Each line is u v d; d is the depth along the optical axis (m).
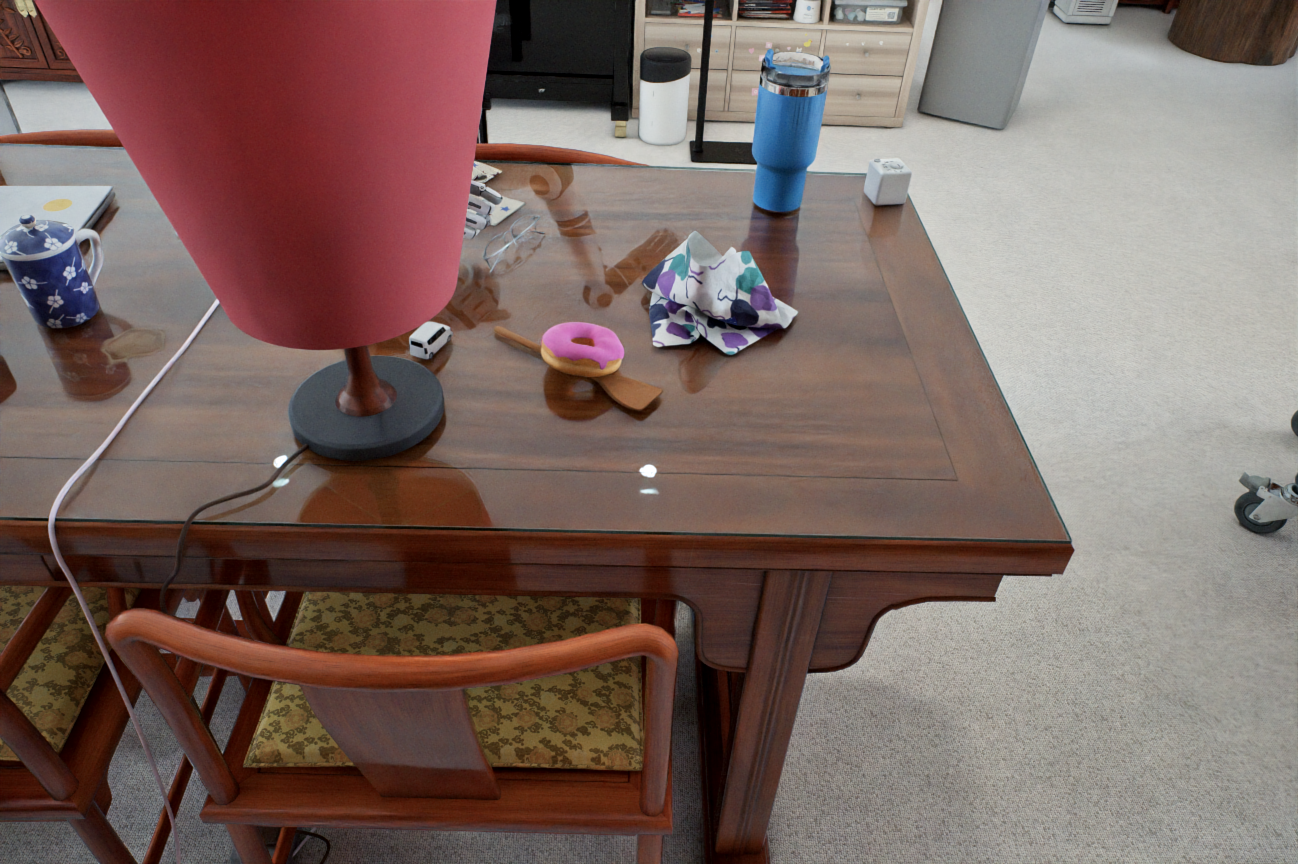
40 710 1.165
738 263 1.207
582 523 0.957
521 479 1.003
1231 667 1.863
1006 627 1.916
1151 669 1.851
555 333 1.110
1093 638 1.904
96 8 0.620
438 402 1.054
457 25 0.712
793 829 1.574
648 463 1.031
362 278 0.816
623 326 1.231
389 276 0.830
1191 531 2.148
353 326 0.854
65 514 0.939
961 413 1.119
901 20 3.662
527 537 0.945
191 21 0.613
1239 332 2.791
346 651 1.245
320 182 0.727
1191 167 3.678
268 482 0.963
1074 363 2.635
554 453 1.037
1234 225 3.316
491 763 1.154
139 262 1.303
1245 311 2.882
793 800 1.613
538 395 1.114
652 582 1.052
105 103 0.708
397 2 0.652
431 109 0.740
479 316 1.235
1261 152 3.818
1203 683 1.831
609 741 1.171
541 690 1.213
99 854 1.204
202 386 1.102
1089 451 2.348
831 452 1.057
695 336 1.190
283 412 1.072
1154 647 1.893
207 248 0.793
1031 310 2.837
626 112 3.584
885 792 1.631
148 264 1.300
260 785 1.144
